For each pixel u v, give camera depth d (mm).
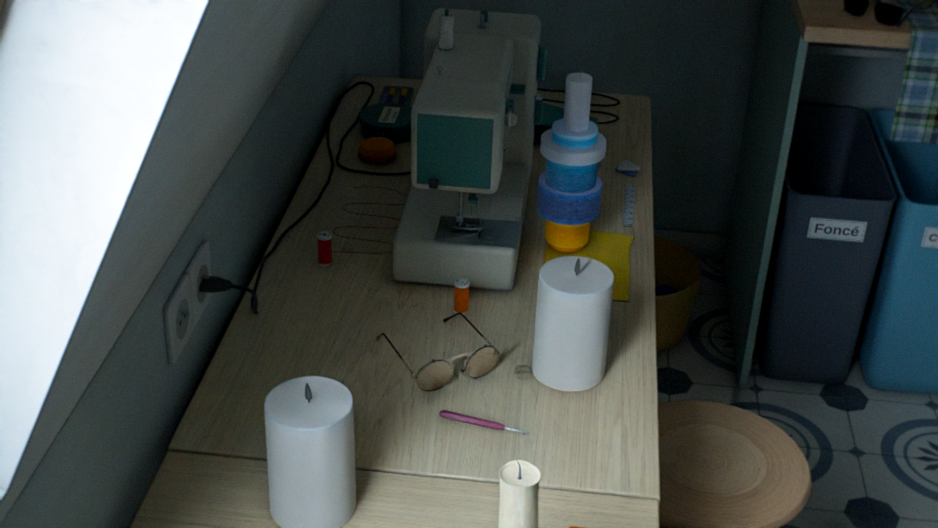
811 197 2720
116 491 1425
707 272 3404
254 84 1540
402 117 2311
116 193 853
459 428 1593
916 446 2792
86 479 1330
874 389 2970
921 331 2870
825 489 2658
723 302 3277
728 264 3349
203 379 1664
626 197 2142
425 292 1866
